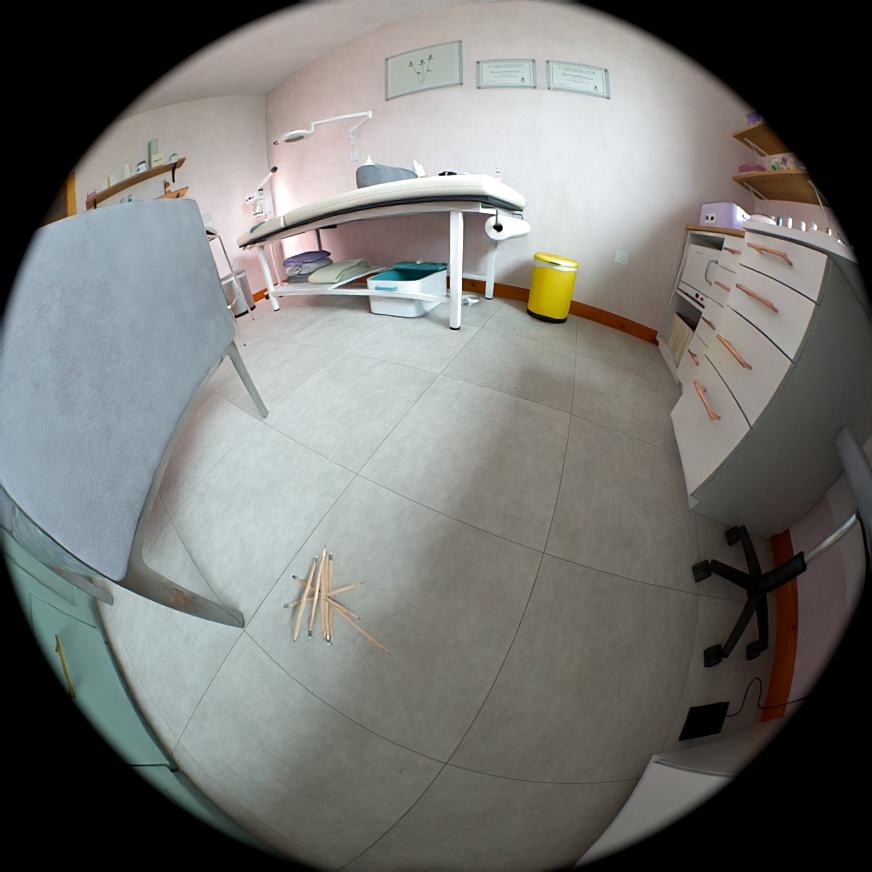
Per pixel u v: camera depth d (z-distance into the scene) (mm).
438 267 1233
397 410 756
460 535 499
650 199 659
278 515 517
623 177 653
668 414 750
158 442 249
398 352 995
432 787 144
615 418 730
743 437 291
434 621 383
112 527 123
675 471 574
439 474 603
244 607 359
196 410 803
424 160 1014
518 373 888
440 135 850
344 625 369
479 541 489
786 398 177
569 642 334
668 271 879
